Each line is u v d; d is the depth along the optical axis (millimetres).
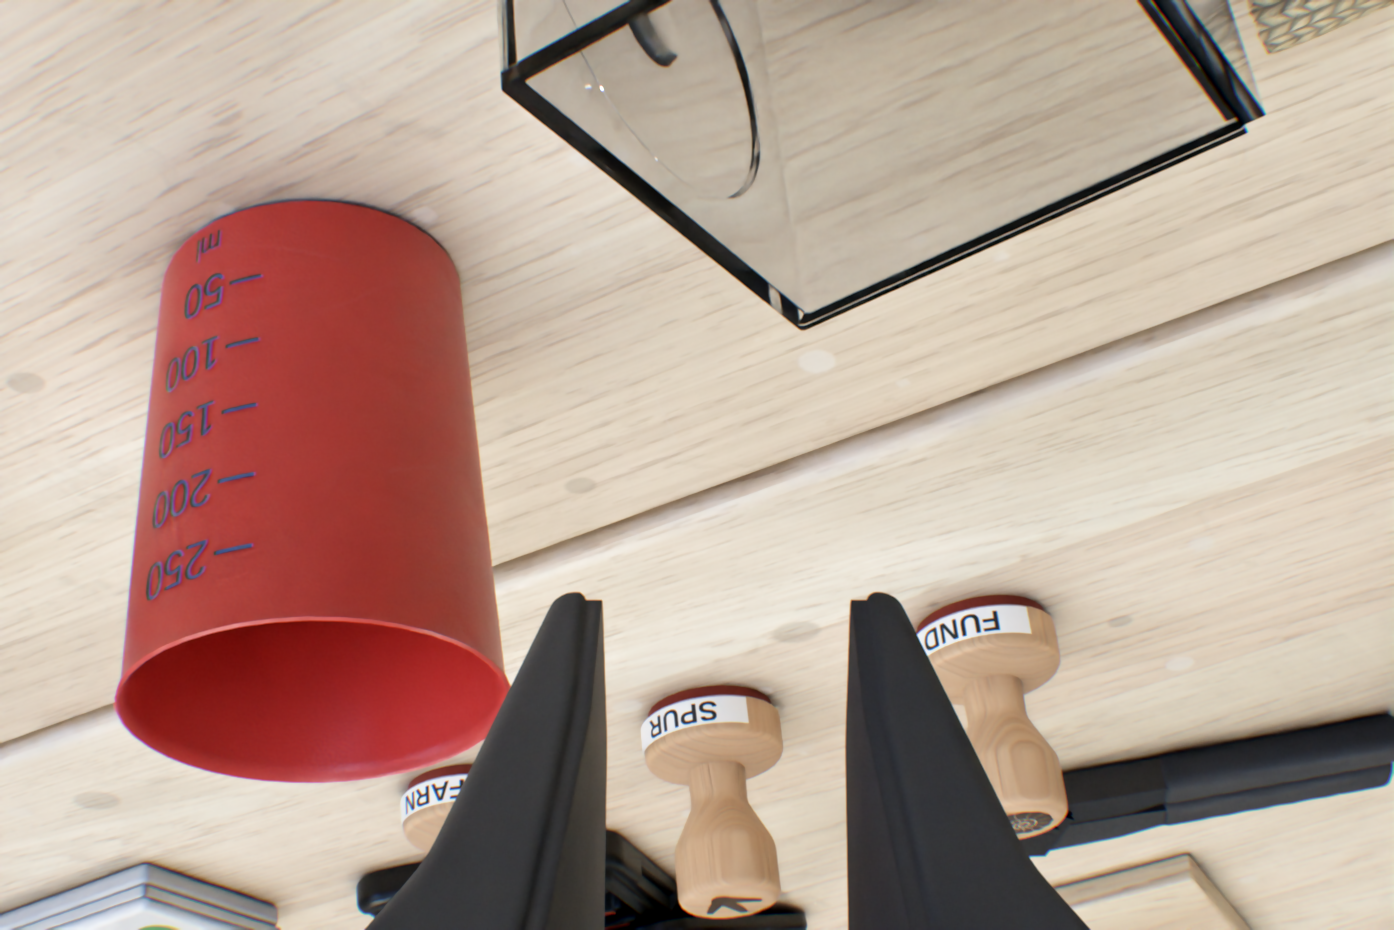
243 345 390
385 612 361
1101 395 503
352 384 386
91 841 688
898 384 490
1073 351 485
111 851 698
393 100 387
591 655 123
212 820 681
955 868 103
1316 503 562
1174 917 839
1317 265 464
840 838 749
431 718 416
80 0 355
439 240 425
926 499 538
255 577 361
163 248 418
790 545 553
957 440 514
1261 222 447
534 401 481
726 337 466
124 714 383
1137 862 810
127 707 384
